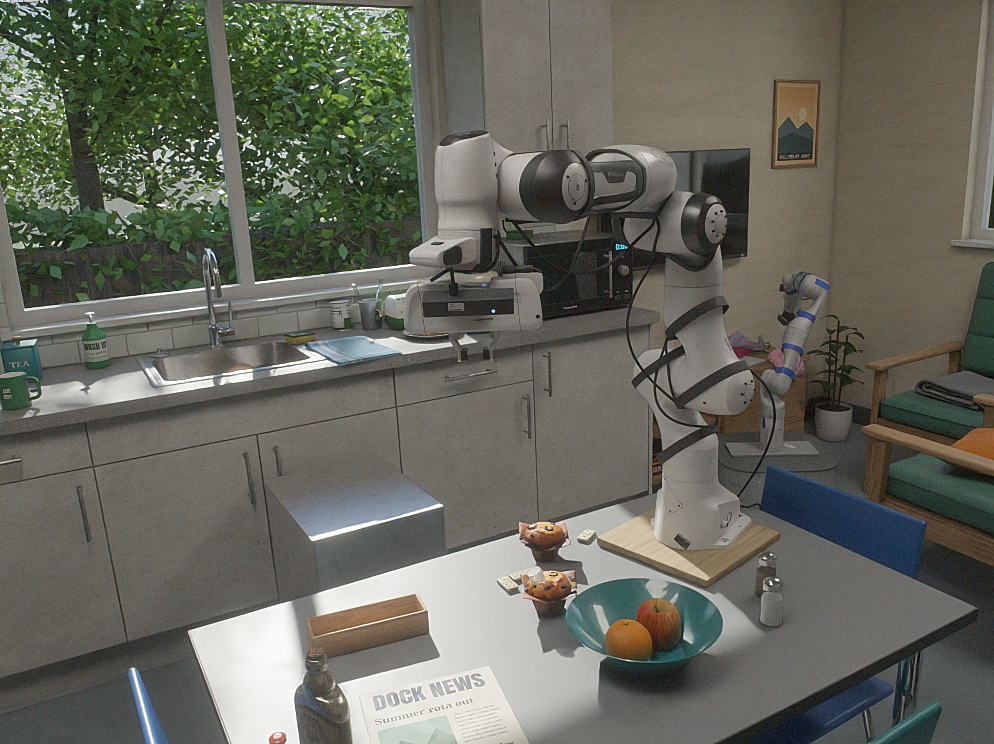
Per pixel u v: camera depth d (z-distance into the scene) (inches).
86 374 102.88
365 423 106.84
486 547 67.94
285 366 101.98
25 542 89.43
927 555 121.08
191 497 97.58
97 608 94.78
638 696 48.43
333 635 53.26
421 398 110.14
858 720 87.12
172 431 94.87
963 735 83.92
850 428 176.45
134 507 94.51
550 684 49.93
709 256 59.10
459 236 44.26
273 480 97.77
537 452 121.63
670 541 65.15
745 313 169.07
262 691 50.42
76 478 90.71
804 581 60.26
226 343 116.76
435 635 55.67
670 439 63.63
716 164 153.38
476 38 115.41
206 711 93.55
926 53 151.49
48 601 91.90
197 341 115.98
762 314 171.62
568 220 44.94
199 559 99.65
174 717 92.68
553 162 43.34
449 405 112.51
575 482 126.45
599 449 127.44
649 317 124.77
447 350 108.77
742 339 159.89
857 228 171.29
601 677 50.37
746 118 158.12
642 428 130.95
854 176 169.73
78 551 92.42
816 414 170.18
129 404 90.40
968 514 97.97
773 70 158.99
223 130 114.49
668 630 51.59
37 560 90.43
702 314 59.60
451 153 43.33
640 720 46.36
